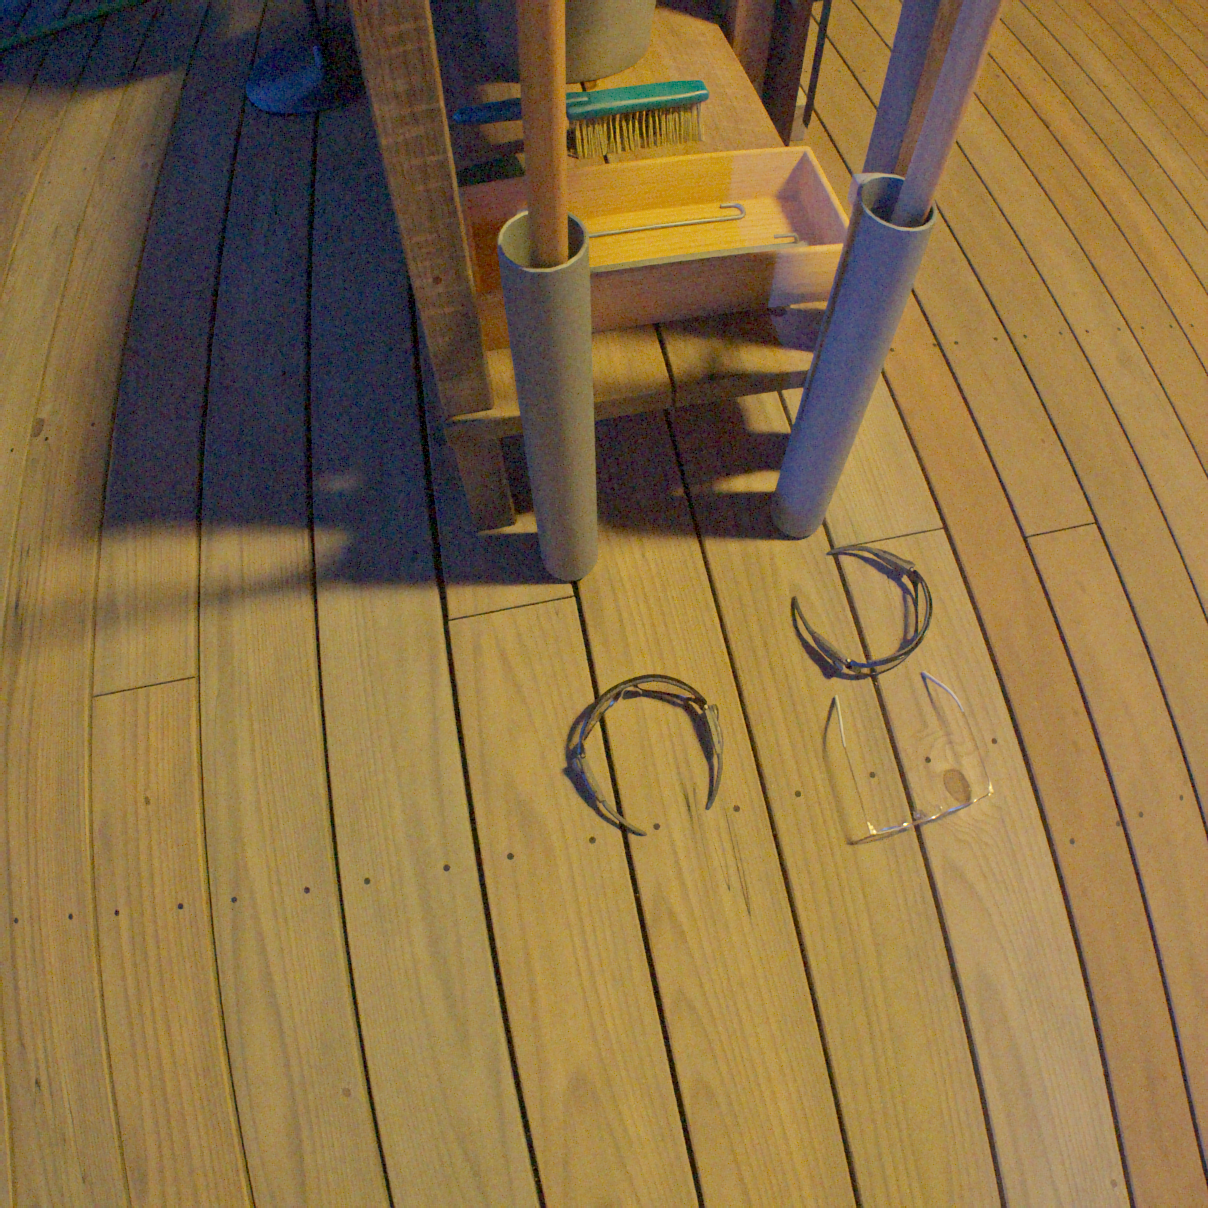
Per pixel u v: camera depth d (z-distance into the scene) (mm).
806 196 839
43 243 1159
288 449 980
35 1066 685
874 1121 694
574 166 894
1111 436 1002
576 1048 726
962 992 742
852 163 1198
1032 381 1038
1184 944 746
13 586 906
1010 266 1119
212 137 1245
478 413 756
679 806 818
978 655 880
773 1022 735
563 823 811
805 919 774
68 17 1460
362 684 865
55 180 1231
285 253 1116
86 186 1214
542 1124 697
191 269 1111
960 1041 722
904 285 597
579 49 913
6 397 1027
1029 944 757
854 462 975
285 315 1067
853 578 916
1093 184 1218
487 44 966
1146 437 1003
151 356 1046
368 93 458
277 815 808
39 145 1285
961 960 753
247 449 981
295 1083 703
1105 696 861
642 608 900
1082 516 952
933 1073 710
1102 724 848
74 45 1447
